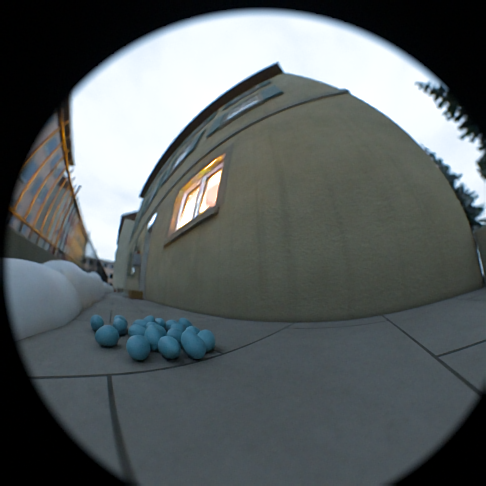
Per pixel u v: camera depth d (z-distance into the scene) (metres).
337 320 0.665
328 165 0.805
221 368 0.249
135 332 0.269
